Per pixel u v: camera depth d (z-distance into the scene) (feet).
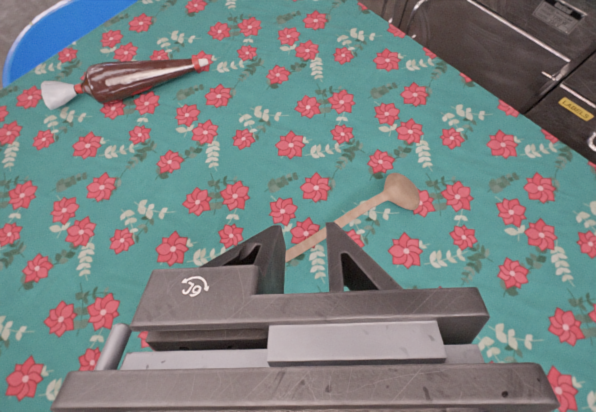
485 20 2.487
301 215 1.915
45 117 2.208
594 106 2.337
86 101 2.243
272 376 0.216
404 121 2.112
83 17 4.169
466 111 2.124
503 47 2.529
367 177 1.985
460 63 2.920
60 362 1.683
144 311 0.261
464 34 2.697
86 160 2.085
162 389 0.217
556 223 1.853
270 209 1.934
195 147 2.093
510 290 1.737
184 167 2.046
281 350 0.235
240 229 1.897
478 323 0.242
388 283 0.347
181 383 0.218
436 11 2.741
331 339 0.237
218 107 2.193
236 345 0.280
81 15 4.142
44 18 3.923
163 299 0.267
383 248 1.834
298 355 0.232
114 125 2.169
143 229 1.915
